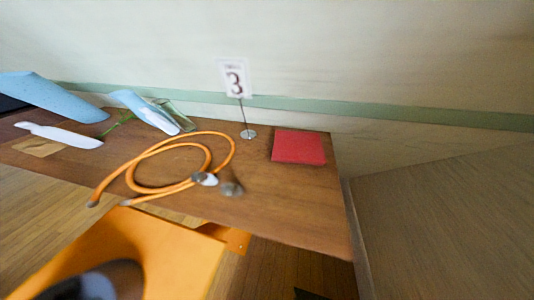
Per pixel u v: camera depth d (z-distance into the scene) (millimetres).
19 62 431
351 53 213
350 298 597
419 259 438
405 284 457
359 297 599
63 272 190
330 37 199
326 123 399
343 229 210
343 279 643
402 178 568
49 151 359
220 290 622
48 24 277
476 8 147
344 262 690
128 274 174
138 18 229
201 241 215
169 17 218
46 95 358
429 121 296
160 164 319
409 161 518
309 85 285
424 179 487
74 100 408
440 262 389
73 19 255
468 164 388
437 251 402
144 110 305
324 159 286
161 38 255
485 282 309
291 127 462
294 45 219
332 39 200
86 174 299
